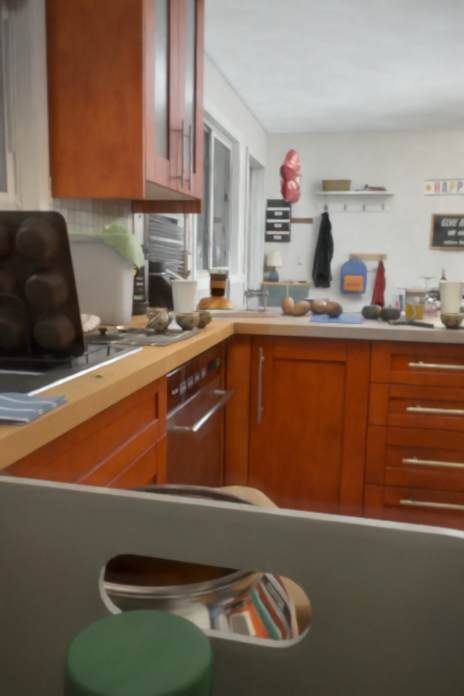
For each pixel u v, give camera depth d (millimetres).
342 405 2016
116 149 2033
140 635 127
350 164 6407
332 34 3584
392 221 6398
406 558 152
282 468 2091
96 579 174
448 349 1914
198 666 118
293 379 2039
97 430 1063
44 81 2009
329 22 3402
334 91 4814
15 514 178
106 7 1973
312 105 5272
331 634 158
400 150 6284
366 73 4330
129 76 1989
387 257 6460
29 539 178
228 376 2080
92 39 1998
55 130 2069
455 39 3629
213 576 303
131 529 170
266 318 2159
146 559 303
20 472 822
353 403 2001
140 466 1288
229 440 2112
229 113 4753
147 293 2231
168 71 2245
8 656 184
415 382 1949
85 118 2040
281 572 160
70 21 2005
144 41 1977
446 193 6247
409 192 6322
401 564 152
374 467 2016
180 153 2414
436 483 1980
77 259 1836
